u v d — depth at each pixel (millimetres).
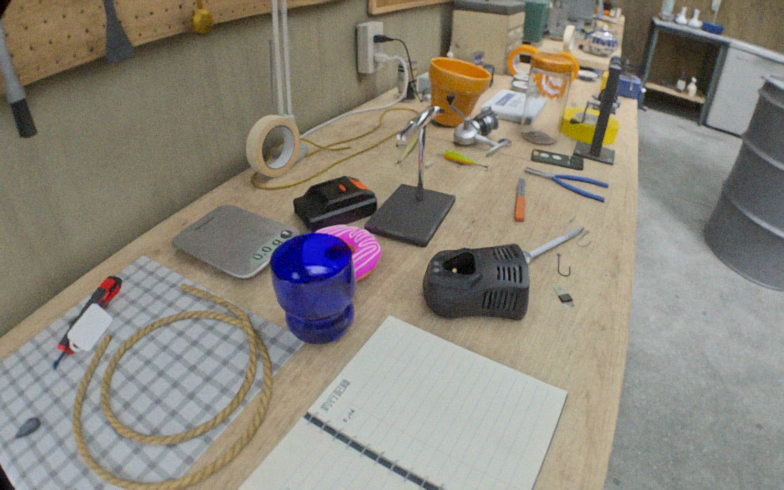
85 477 294
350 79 995
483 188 719
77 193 483
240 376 403
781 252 1460
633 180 766
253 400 382
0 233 393
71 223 485
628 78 1210
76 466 301
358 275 503
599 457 334
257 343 429
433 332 459
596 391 393
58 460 301
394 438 349
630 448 1039
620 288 517
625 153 871
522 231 617
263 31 697
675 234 1899
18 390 354
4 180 383
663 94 3794
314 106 905
